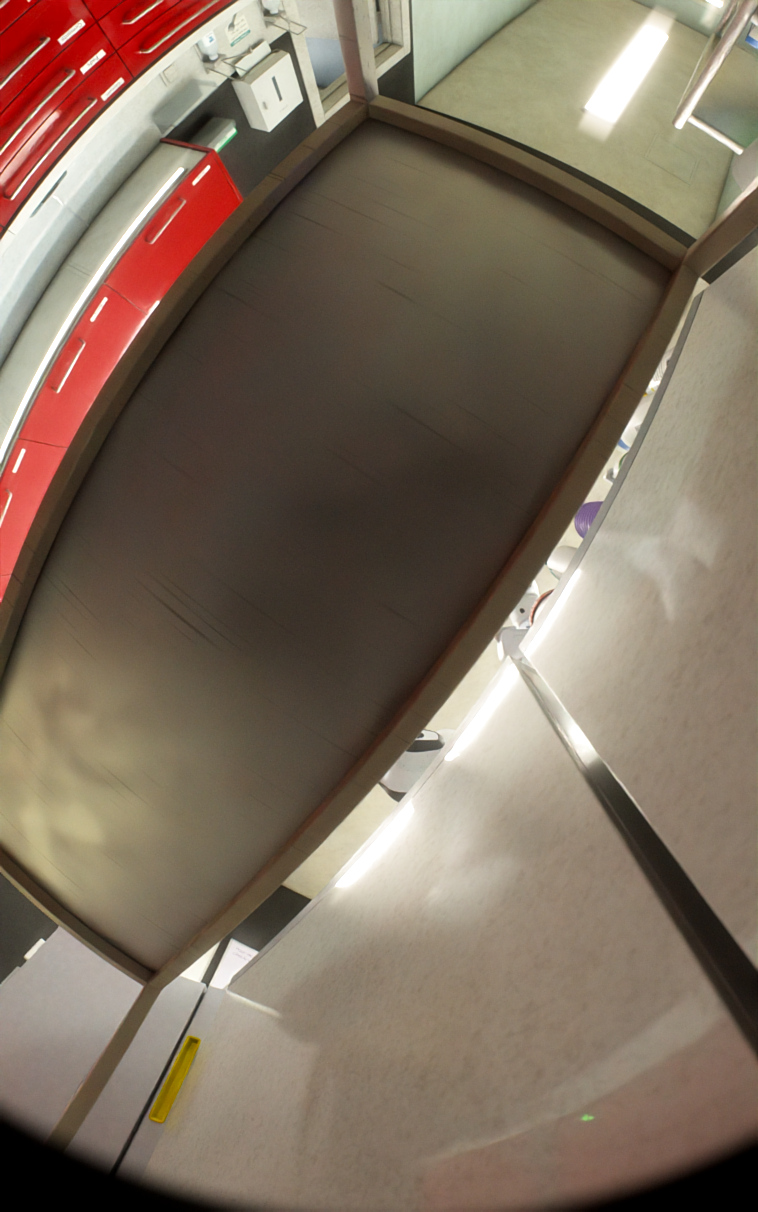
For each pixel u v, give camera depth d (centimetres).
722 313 41.3
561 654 39.4
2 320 110.1
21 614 36.9
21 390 118.4
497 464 36.3
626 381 33.8
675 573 29.0
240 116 148.2
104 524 37.7
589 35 261.2
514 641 87.9
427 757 78.2
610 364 36.4
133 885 34.4
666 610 27.6
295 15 122.1
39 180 63.3
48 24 37.6
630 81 249.9
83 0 38.8
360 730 35.1
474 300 37.4
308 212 39.0
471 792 37.0
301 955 37.3
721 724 16.7
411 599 35.8
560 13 265.5
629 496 45.1
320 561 36.4
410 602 35.8
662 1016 7.0
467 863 28.1
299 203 39.2
